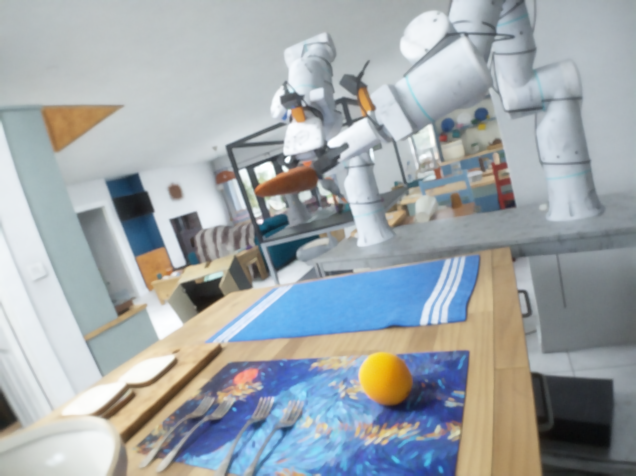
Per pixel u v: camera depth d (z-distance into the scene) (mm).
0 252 1673
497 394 416
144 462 475
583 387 1179
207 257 6069
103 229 7292
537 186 1623
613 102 1399
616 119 1413
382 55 4812
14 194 1793
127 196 7371
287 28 3063
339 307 841
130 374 744
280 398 551
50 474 356
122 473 270
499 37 864
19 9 1529
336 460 392
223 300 1252
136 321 2350
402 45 647
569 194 931
